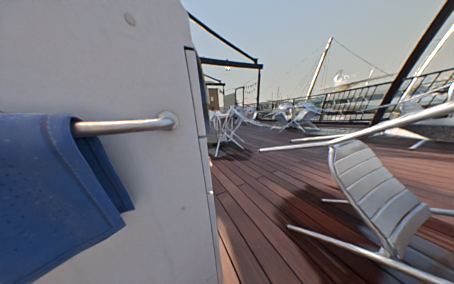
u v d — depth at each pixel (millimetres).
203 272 373
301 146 718
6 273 131
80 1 147
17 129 114
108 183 174
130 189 213
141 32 168
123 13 159
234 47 5559
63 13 145
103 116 172
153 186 230
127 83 174
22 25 140
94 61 158
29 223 130
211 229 345
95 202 145
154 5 169
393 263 494
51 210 133
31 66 145
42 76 148
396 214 603
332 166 593
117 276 251
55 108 156
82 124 131
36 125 117
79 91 159
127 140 191
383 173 711
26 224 130
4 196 121
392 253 525
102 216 153
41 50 145
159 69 185
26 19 140
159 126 160
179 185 254
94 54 157
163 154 221
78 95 159
